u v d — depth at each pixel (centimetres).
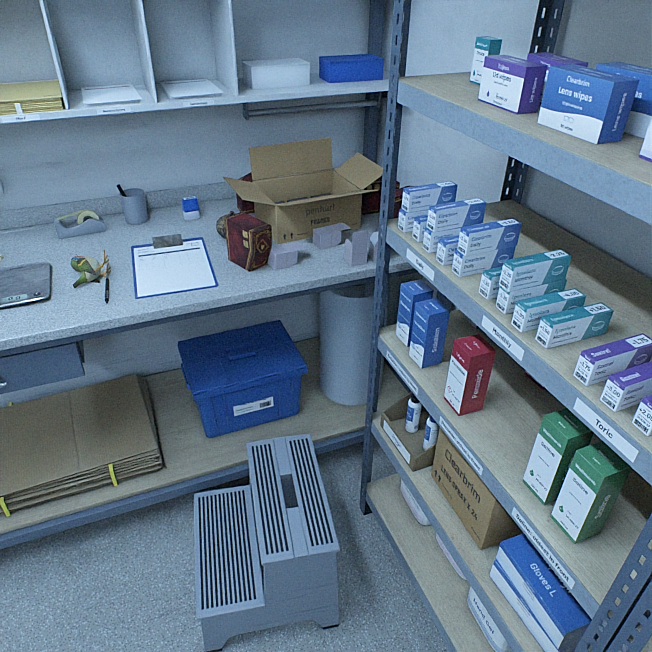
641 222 116.7
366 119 211.3
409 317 144.4
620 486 94.8
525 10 134.2
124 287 154.3
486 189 162.7
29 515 177.3
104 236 180.5
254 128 201.4
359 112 213.2
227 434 207.3
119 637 163.7
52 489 179.5
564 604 111.8
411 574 168.3
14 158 177.5
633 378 80.5
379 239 139.8
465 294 109.3
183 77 177.8
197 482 191.1
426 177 191.9
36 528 175.5
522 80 90.7
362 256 164.6
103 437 193.9
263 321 249.6
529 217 139.6
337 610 161.7
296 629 166.2
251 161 183.0
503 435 123.0
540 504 107.9
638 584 81.9
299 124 206.9
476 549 136.5
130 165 192.1
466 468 134.9
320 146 191.0
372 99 195.0
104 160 188.0
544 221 137.7
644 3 106.0
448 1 160.7
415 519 183.1
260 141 204.8
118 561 183.8
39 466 182.8
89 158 185.9
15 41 156.3
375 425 171.2
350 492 207.8
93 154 185.7
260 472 164.3
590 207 128.5
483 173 162.4
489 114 93.5
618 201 71.7
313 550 143.6
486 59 97.2
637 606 83.0
